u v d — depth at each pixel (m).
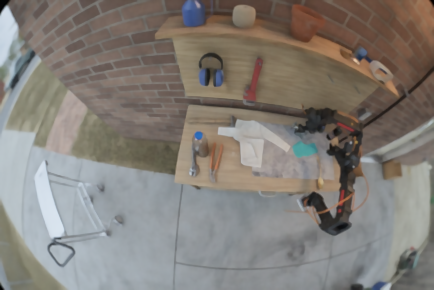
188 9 0.341
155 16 0.441
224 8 0.419
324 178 0.884
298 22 0.340
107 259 1.308
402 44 0.221
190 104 1.080
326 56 0.391
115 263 1.305
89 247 1.327
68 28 0.343
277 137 0.971
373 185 1.689
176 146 1.852
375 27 0.261
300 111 1.003
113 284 1.177
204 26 0.406
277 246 1.471
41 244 1.107
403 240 1.202
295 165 0.912
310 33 0.355
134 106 1.128
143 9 0.398
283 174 0.892
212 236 1.514
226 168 0.902
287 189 0.863
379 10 0.176
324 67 0.576
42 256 1.006
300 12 0.300
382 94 0.586
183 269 1.365
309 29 0.340
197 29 0.398
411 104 0.493
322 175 0.891
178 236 1.500
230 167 0.904
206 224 1.559
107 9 0.346
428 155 1.062
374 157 1.851
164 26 0.414
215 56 0.587
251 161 0.915
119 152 1.792
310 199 0.733
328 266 1.328
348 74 0.558
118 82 0.836
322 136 0.989
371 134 1.075
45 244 1.140
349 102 0.752
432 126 0.564
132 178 1.700
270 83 0.770
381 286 0.804
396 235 1.297
